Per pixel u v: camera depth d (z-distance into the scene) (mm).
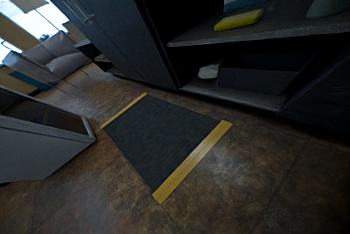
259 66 509
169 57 479
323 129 389
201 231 334
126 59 704
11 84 2380
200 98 701
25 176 606
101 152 689
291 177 343
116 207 456
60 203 556
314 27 193
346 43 257
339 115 269
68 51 1472
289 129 428
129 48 558
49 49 1498
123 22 412
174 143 553
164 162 506
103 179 561
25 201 641
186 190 413
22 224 551
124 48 588
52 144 595
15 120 459
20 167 563
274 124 457
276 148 403
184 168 461
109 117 918
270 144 417
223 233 317
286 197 321
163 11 359
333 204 287
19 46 2185
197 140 522
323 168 333
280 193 330
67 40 1355
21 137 492
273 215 308
